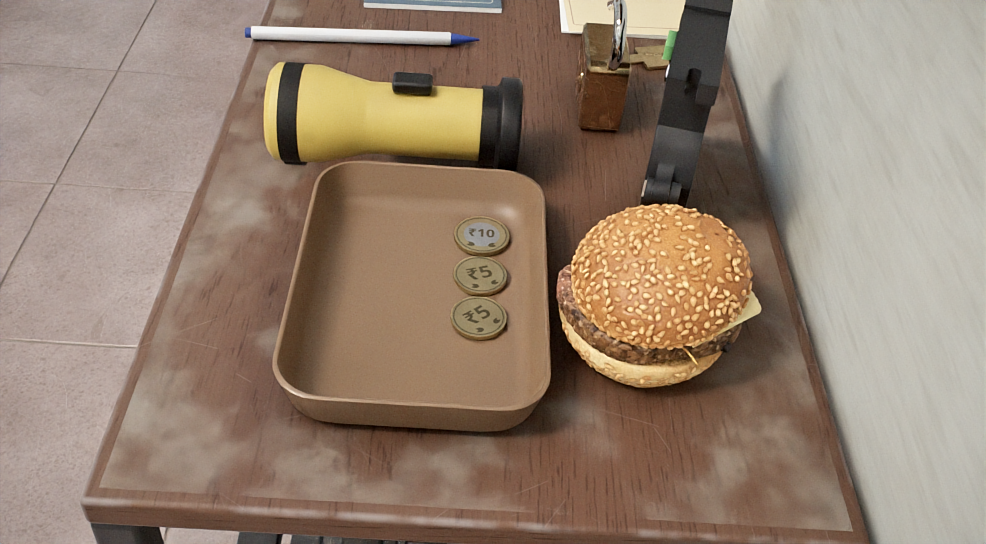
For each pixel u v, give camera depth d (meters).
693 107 0.448
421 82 0.488
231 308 0.440
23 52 1.703
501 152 0.490
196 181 1.475
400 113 0.490
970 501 0.320
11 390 1.171
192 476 0.375
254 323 0.434
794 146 0.513
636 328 0.386
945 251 0.347
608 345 0.399
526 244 0.472
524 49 0.616
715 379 0.426
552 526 0.368
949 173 0.347
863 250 0.417
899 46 0.395
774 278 0.475
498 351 0.426
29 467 1.095
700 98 0.417
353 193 0.489
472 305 0.441
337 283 0.451
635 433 0.402
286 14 0.630
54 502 1.065
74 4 1.831
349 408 0.379
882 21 0.413
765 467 0.393
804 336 0.448
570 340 0.419
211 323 0.432
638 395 0.417
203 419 0.394
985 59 0.328
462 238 0.474
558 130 0.554
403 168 0.483
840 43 0.458
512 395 0.408
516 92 0.489
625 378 0.405
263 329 0.432
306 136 0.488
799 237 0.497
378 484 0.377
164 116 1.591
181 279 0.451
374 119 0.490
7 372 1.191
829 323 0.450
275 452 0.385
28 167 1.476
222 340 0.426
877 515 0.388
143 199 1.438
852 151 0.436
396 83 0.487
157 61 1.707
